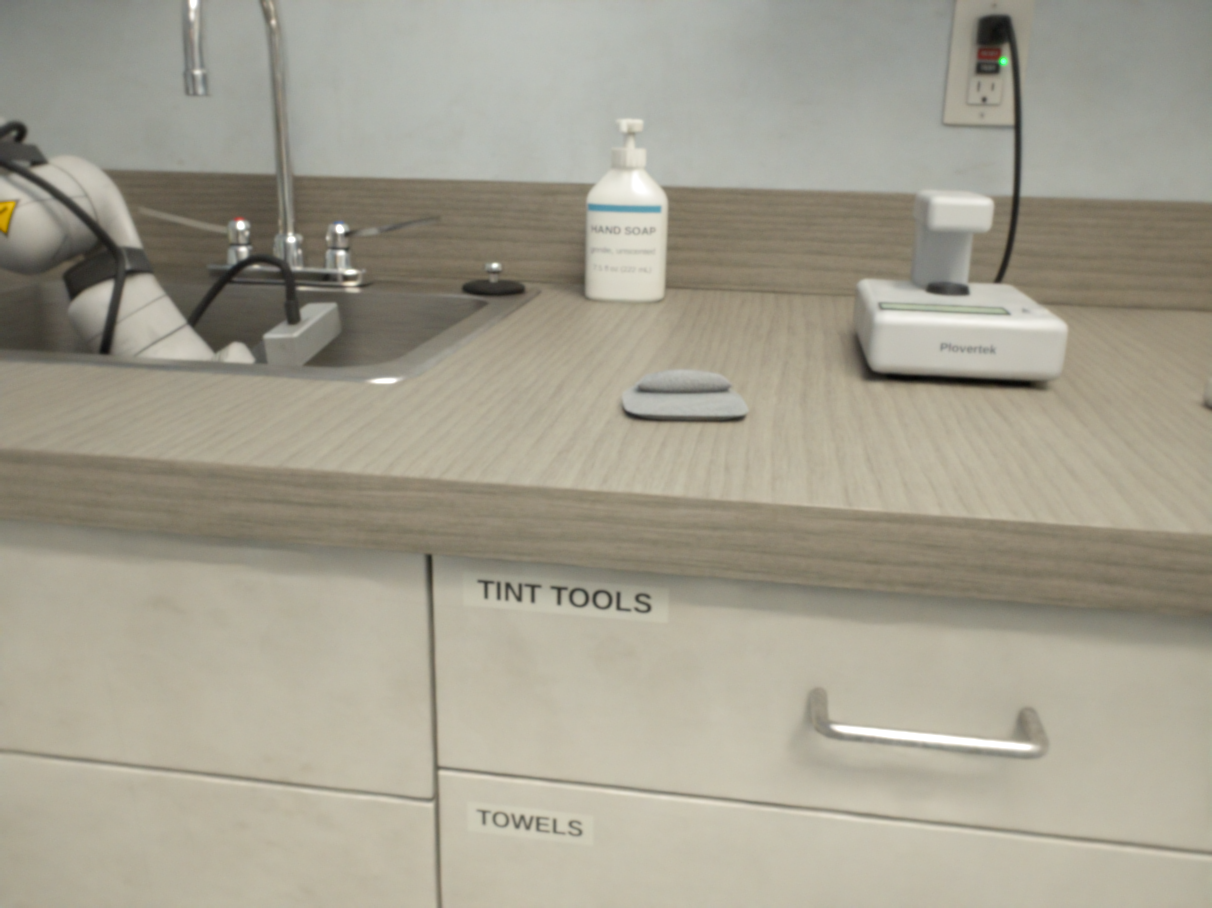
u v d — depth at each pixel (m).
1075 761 0.502
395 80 1.085
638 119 1.059
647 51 1.040
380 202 1.102
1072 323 0.928
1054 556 0.454
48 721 0.589
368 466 0.503
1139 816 0.505
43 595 0.566
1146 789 0.500
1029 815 0.513
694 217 1.057
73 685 0.580
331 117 1.106
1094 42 0.978
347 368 0.693
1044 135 1.006
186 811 0.592
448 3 1.056
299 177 1.108
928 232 0.790
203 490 0.509
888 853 0.531
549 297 1.006
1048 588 0.458
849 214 1.034
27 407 0.591
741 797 0.535
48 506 0.525
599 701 0.532
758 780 0.531
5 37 1.136
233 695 0.565
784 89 1.030
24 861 0.620
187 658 0.563
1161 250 1.000
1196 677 0.482
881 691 0.507
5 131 0.772
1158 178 1.001
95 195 0.797
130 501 0.517
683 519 0.475
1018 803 0.513
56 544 0.556
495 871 0.571
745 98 1.038
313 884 0.592
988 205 0.729
